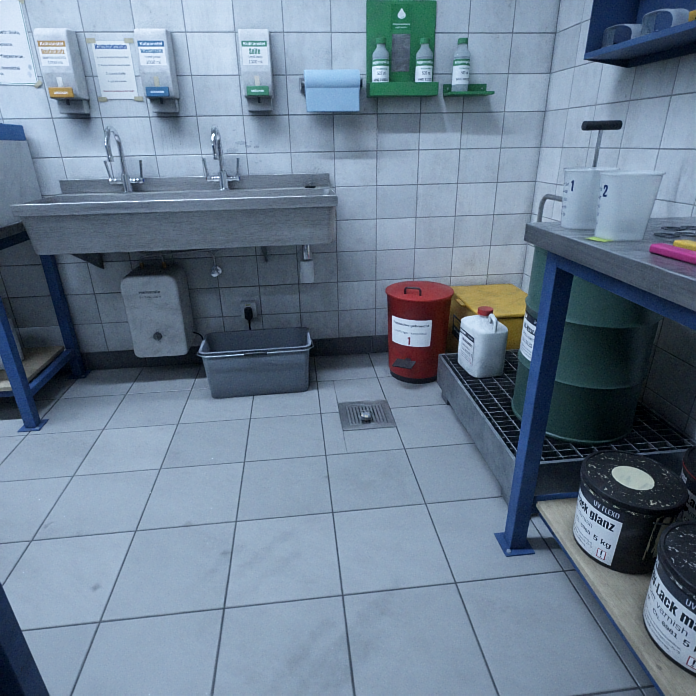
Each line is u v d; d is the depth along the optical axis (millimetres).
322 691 1002
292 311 2466
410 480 1621
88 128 2037
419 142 2208
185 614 1173
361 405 2082
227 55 1987
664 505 975
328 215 1870
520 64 2123
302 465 1708
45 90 1967
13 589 1249
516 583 1237
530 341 1480
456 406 1884
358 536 1395
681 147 1459
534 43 2096
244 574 1279
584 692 991
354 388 2235
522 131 2238
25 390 1903
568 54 2007
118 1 1875
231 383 2140
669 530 910
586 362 1357
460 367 1968
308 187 2158
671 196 1509
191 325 2359
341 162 2204
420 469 1675
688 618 821
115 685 1021
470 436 1856
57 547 1377
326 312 2489
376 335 2575
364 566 1296
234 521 1462
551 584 1233
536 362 1118
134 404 2134
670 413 1568
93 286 2303
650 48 1453
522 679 1017
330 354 2584
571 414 1432
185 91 2022
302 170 2199
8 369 1852
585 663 1046
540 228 972
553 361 1103
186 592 1231
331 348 2570
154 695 1001
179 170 2141
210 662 1063
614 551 1039
